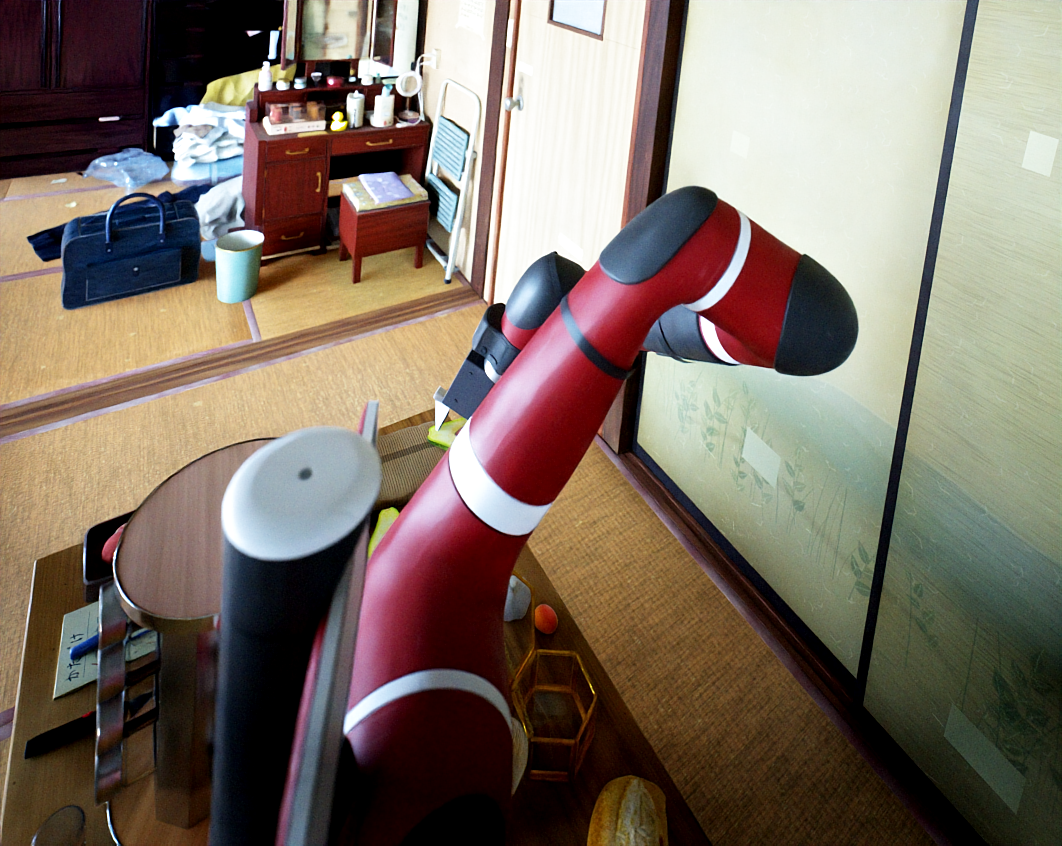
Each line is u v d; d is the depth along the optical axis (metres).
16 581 1.488
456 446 0.593
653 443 1.986
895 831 1.219
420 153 3.278
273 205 2.855
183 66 3.864
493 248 2.729
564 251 2.328
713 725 1.355
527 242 2.537
